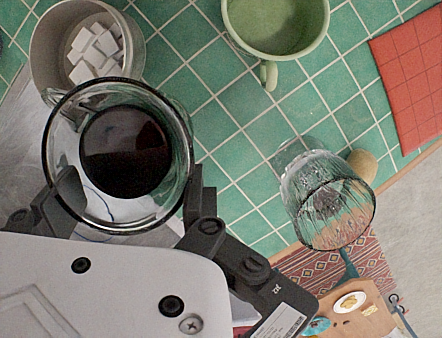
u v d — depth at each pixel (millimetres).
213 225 93
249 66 258
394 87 249
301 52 178
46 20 185
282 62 254
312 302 68
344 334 1255
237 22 233
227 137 293
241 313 604
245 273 77
